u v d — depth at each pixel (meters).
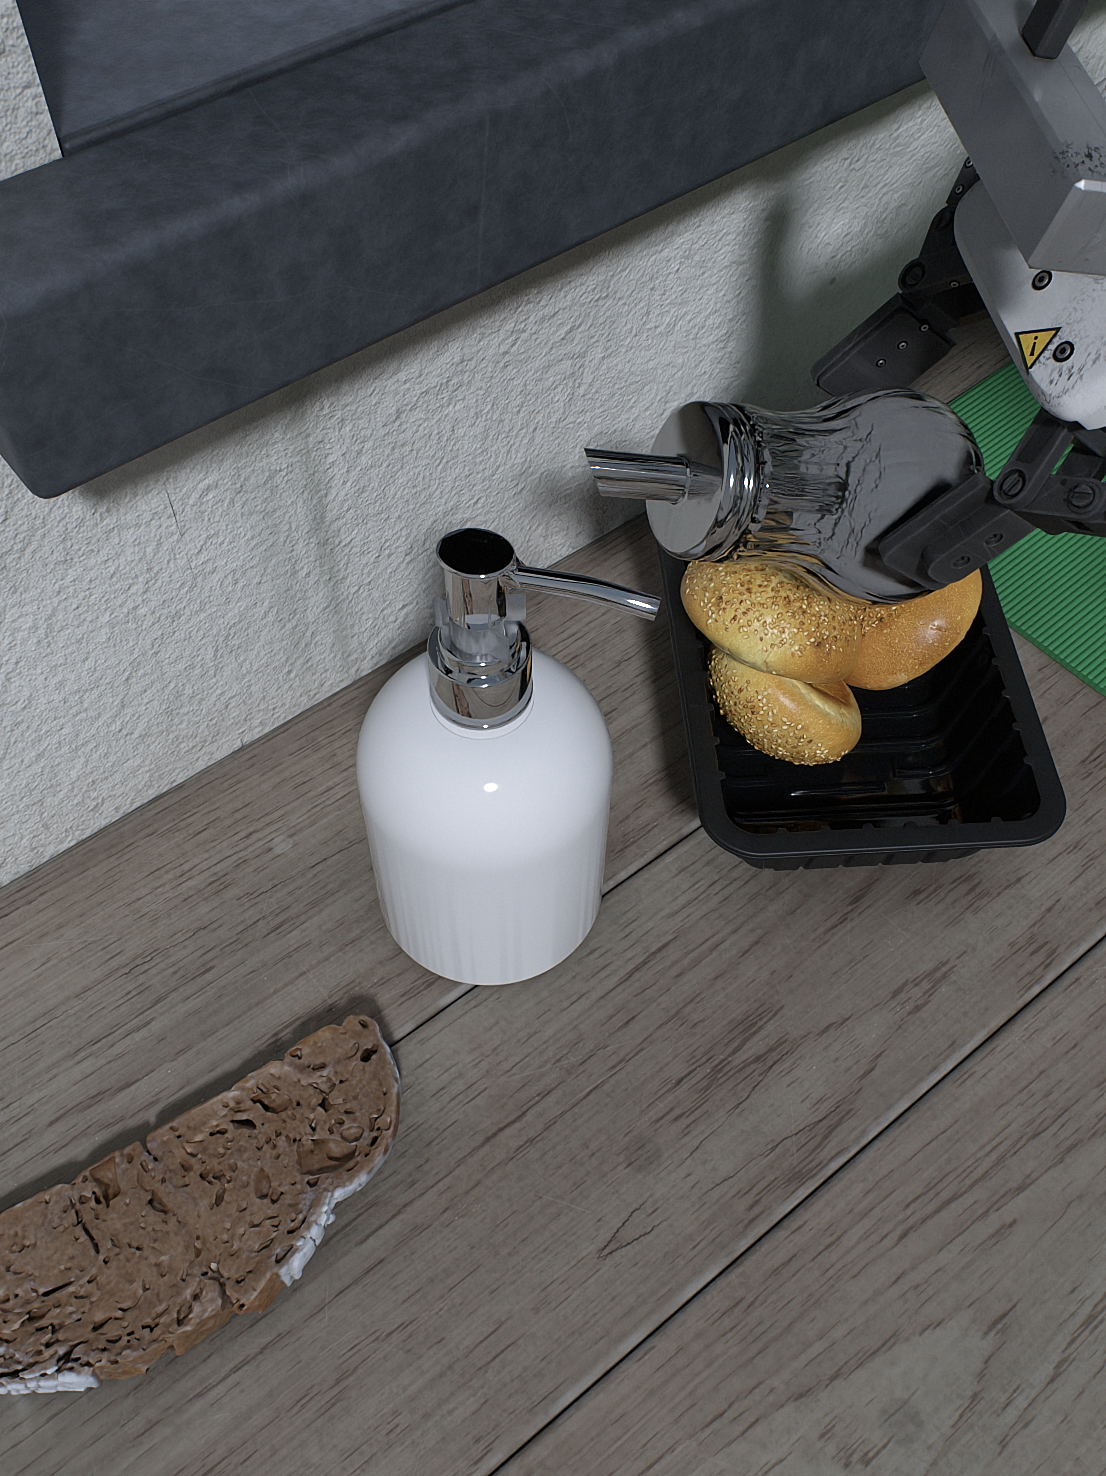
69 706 0.497
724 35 0.423
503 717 0.424
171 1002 0.511
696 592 0.517
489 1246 0.462
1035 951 0.527
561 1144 0.482
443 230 0.402
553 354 0.545
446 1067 0.498
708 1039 0.505
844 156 0.577
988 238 0.416
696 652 0.540
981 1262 0.461
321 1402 0.434
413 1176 0.475
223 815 0.558
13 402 0.348
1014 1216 0.470
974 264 0.418
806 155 0.560
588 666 0.605
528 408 0.557
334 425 0.494
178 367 0.373
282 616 0.540
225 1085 0.493
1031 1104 0.493
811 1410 0.434
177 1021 0.507
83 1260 0.445
